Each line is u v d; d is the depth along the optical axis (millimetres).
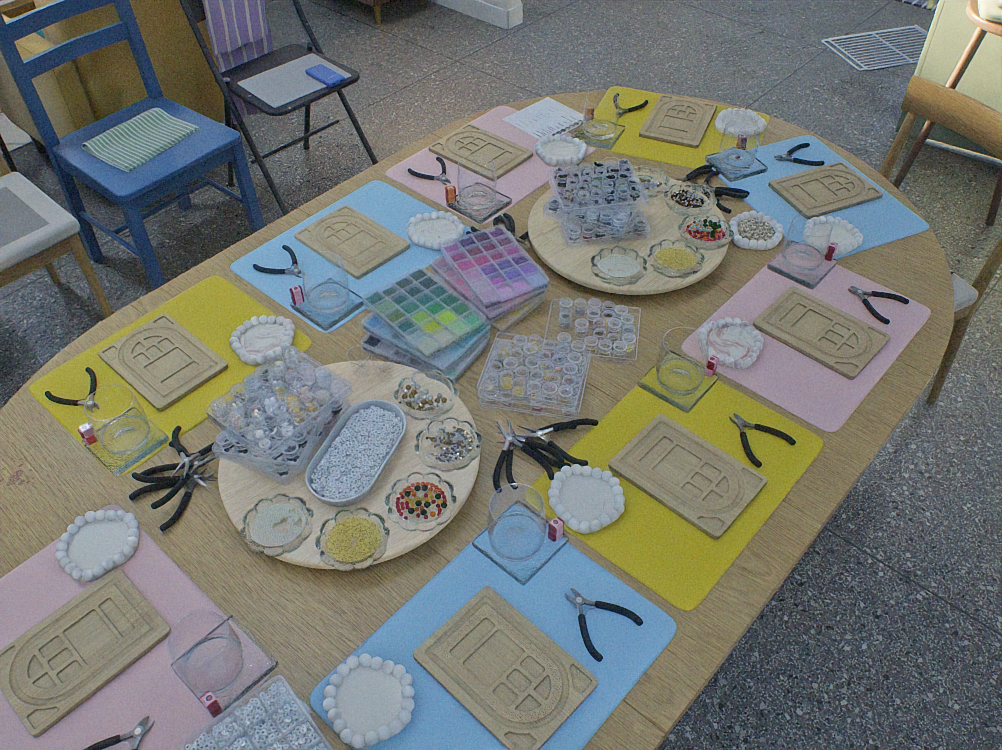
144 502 1282
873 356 1468
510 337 1522
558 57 3881
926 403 2404
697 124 2000
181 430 1378
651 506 1267
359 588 1179
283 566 1204
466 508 1270
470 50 3938
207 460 1307
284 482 1261
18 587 1181
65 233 2280
